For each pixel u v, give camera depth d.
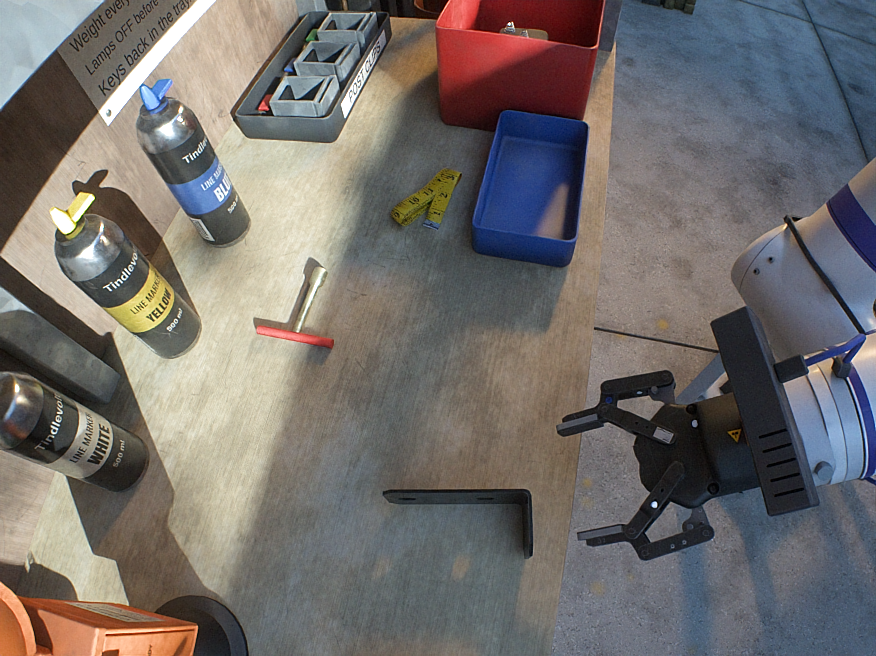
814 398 0.300
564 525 0.472
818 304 0.404
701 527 0.347
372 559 0.460
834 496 1.281
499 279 0.571
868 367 0.286
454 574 0.456
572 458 0.496
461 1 0.599
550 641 0.434
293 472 0.489
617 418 0.394
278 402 0.516
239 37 0.627
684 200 1.656
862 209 0.348
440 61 0.570
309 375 0.527
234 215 0.557
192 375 0.527
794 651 1.136
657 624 1.171
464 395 0.519
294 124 0.625
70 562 0.451
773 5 2.281
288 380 0.525
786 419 0.257
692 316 1.483
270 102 0.617
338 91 0.656
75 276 0.375
